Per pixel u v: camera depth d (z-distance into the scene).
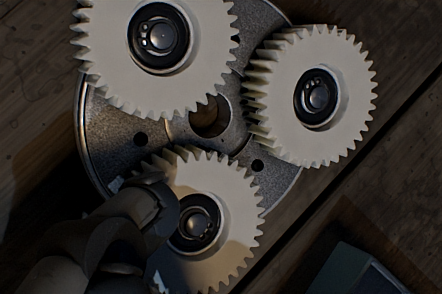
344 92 0.182
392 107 0.226
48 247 0.121
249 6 0.175
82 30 0.141
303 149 0.176
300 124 0.174
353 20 0.209
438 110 0.238
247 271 0.209
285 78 0.168
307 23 0.200
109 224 0.118
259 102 0.169
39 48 0.161
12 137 0.163
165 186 0.137
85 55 0.141
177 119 0.173
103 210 0.127
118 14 0.143
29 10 0.158
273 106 0.168
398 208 0.238
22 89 0.161
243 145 0.185
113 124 0.163
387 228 0.237
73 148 0.171
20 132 0.163
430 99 0.234
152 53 0.152
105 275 0.111
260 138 0.179
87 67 0.145
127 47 0.149
